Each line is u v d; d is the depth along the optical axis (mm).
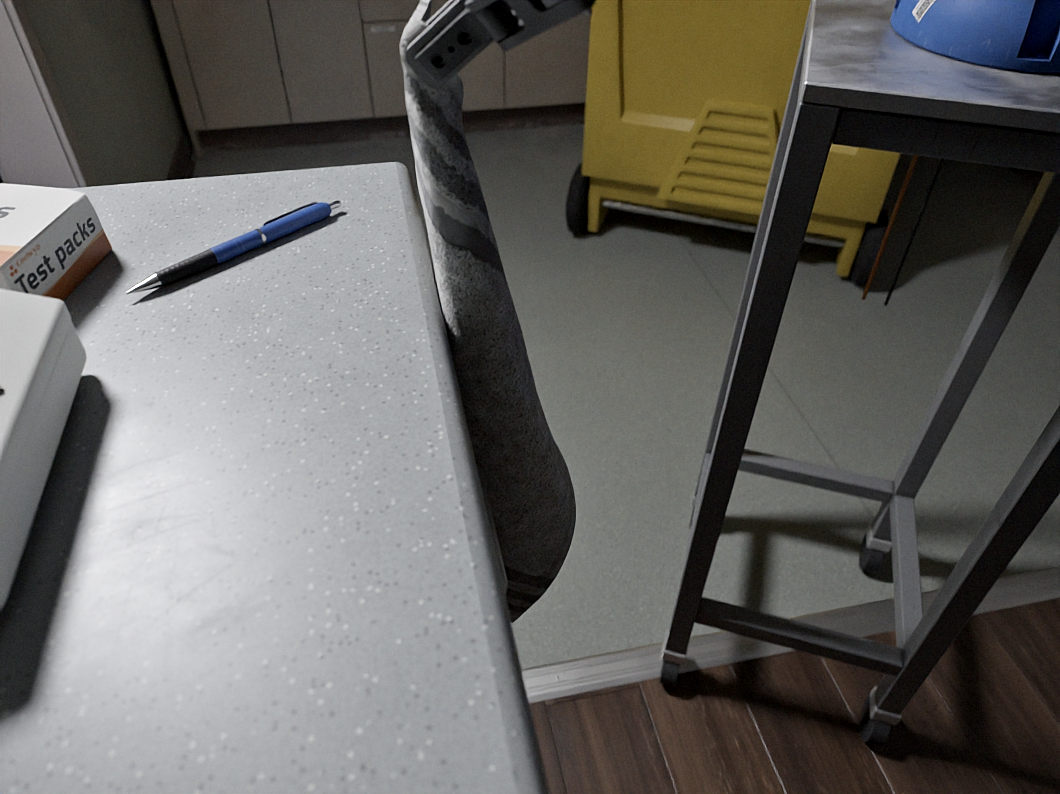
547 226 2270
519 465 484
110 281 434
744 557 1394
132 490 320
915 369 1795
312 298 424
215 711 250
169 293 426
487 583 289
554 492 511
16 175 1532
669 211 2120
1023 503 786
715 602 1084
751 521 1455
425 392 367
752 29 1715
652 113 1912
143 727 246
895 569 1149
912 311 1967
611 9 1765
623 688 1207
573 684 1209
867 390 1738
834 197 1879
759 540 1423
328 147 2657
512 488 495
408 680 259
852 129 605
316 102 2528
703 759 1127
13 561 278
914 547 1159
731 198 1941
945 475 1547
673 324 1916
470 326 422
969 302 2000
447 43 338
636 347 1846
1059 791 1098
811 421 1661
